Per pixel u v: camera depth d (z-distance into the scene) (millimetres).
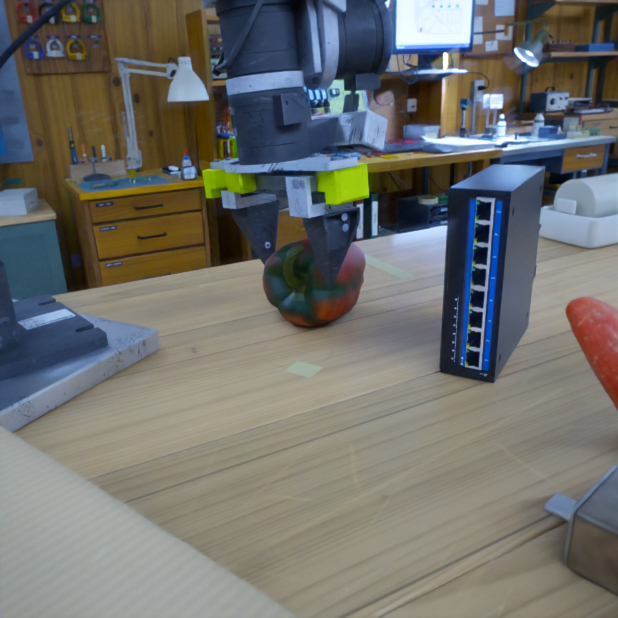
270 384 414
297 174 455
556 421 359
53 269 2366
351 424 363
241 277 639
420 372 423
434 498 298
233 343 480
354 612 236
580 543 244
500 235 369
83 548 149
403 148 2714
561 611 234
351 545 270
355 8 427
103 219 2197
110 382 425
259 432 359
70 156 2640
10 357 406
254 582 252
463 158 2662
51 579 140
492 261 377
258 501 300
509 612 234
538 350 450
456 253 387
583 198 696
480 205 377
